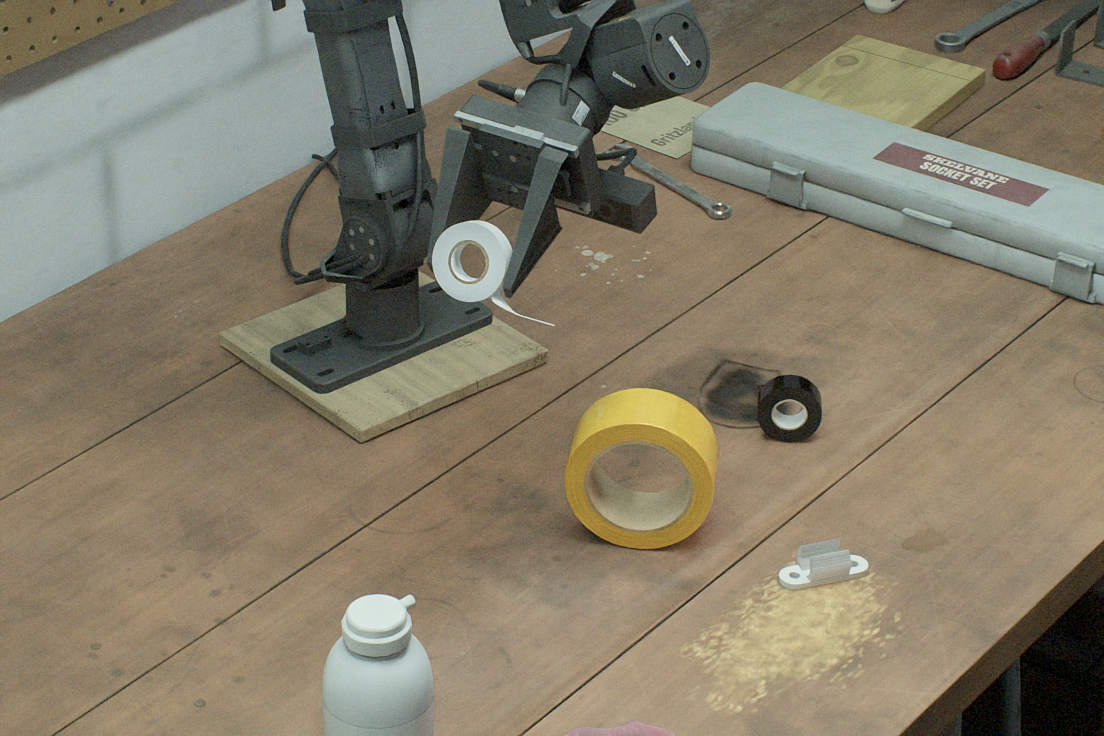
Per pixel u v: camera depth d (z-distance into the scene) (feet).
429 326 7.184
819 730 5.823
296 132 8.167
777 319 7.406
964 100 8.685
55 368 7.117
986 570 6.363
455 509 6.557
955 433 6.899
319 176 8.135
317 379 6.934
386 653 4.819
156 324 7.330
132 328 7.309
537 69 8.848
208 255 7.683
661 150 8.316
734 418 6.947
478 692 5.922
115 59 7.412
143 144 7.620
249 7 7.800
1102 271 7.450
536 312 7.420
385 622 4.818
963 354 7.253
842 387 7.092
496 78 8.781
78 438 6.815
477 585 6.278
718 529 6.498
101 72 7.384
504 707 5.877
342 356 7.038
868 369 7.176
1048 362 7.223
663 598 6.244
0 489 6.604
